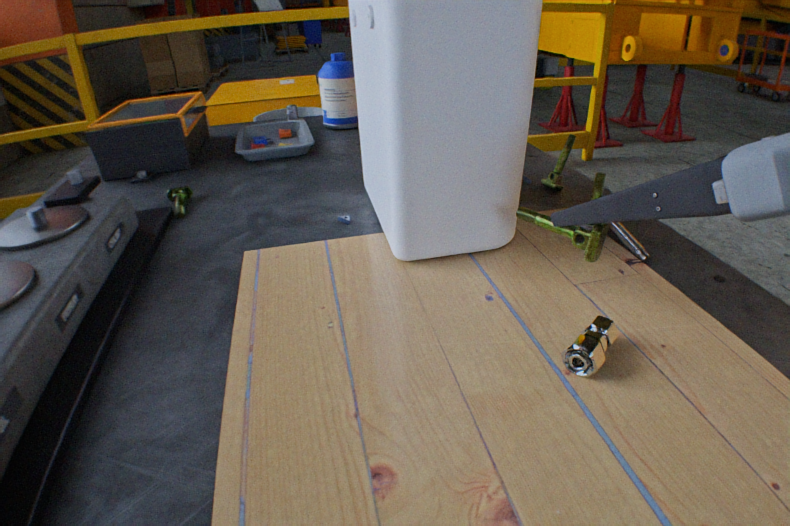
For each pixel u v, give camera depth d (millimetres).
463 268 405
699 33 3564
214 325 350
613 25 2993
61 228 378
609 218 283
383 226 454
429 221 391
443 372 294
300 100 1460
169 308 371
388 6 301
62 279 315
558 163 555
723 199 188
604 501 211
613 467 227
